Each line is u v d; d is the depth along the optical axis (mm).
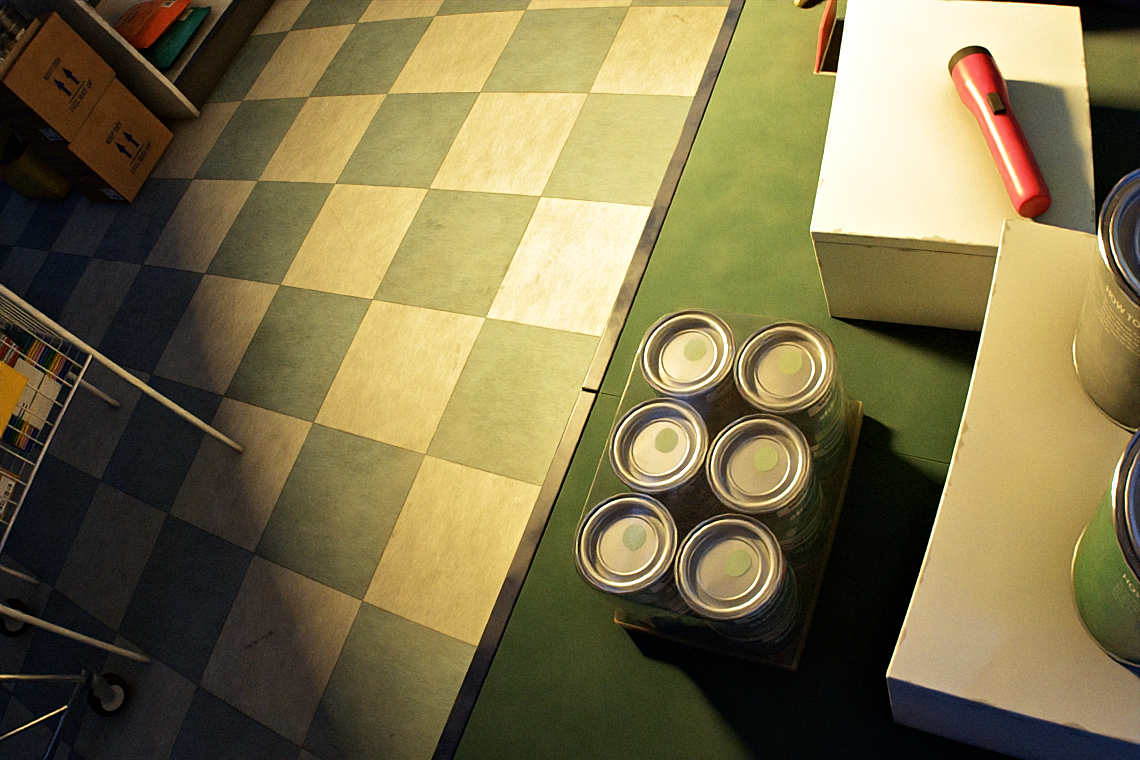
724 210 927
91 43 2393
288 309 2027
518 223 1863
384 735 1456
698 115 1002
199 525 1840
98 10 2642
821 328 823
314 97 2400
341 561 1653
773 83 982
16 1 2279
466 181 1984
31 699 1823
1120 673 376
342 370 1871
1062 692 386
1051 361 465
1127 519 309
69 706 1581
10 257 2797
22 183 2771
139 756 1630
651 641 753
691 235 929
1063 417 449
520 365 1695
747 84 996
